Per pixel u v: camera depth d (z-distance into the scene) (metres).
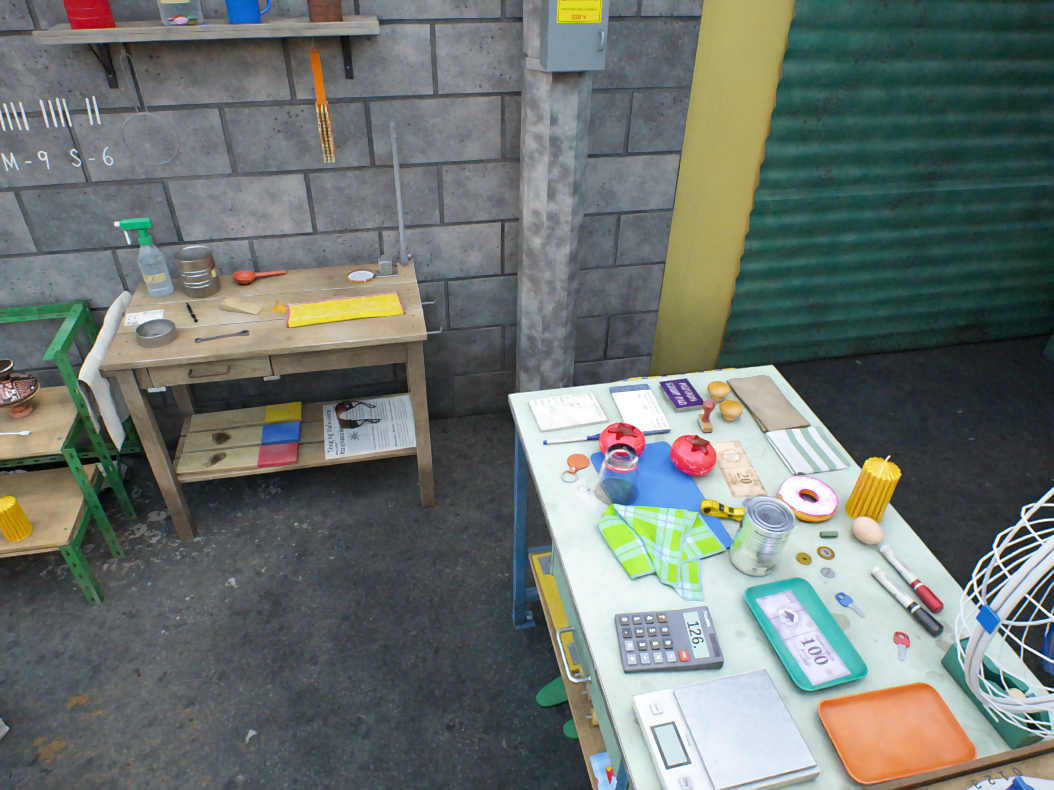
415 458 2.609
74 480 2.099
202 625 2.022
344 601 2.101
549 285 2.245
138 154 1.888
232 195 2.123
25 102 1.863
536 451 1.445
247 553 2.236
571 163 2.026
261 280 2.206
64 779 1.668
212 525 2.325
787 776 0.912
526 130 1.997
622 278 2.587
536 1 1.794
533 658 1.965
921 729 0.985
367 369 2.585
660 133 2.292
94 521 2.325
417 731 1.791
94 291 2.203
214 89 1.945
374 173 2.175
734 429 1.515
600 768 1.417
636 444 1.385
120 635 1.987
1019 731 0.949
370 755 1.739
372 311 2.046
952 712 1.010
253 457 2.243
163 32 1.688
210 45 1.881
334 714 1.821
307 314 2.042
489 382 2.736
